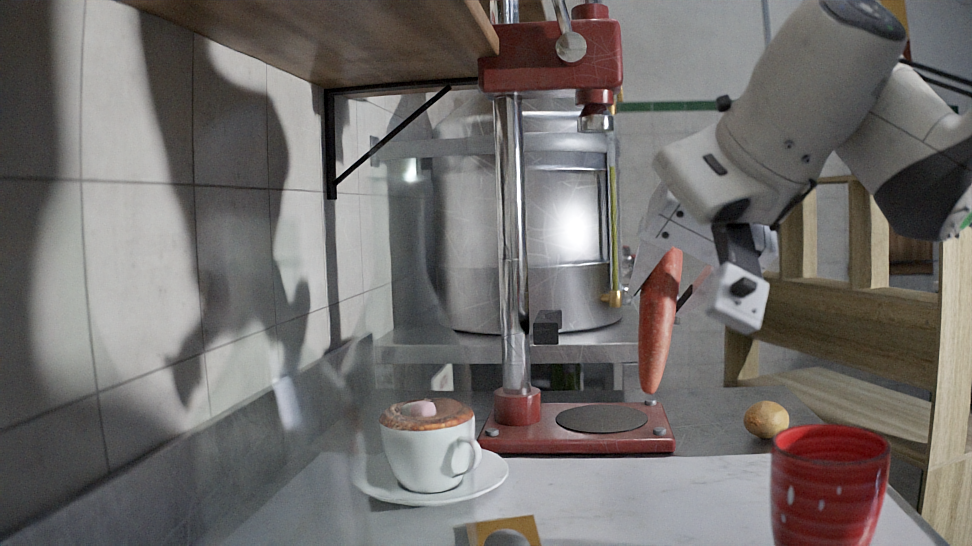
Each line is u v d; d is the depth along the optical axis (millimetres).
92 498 396
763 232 536
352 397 922
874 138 449
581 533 527
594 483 630
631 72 2961
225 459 579
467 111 1081
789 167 453
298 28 576
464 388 1727
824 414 1594
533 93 753
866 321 1383
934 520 1204
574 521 550
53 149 387
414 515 572
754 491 581
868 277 1438
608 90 739
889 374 1310
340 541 521
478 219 1061
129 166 472
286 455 706
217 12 504
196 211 569
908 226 443
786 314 1685
